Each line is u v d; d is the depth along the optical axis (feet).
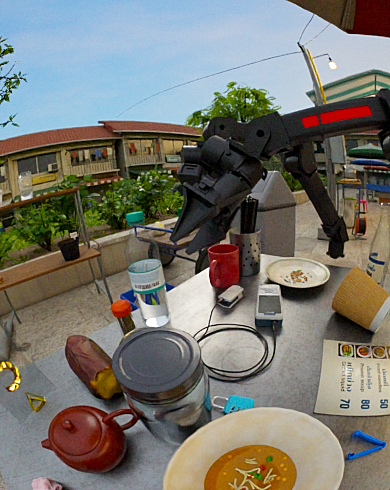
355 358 0.651
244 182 0.993
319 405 0.508
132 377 0.391
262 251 3.969
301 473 0.225
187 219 0.930
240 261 1.781
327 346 0.807
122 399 0.719
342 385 0.548
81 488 0.224
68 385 0.767
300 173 1.477
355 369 0.591
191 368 0.404
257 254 1.758
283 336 0.994
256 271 1.804
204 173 1.138
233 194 0.991
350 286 0.879
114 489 0.261
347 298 0.878
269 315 1.085
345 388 0.525
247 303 1.390
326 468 0.175
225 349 0.996
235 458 0.373
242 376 0.776
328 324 0.970
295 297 1.334
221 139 1.056
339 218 1.626
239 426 0.443
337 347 0.772
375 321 0.690
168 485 0.234
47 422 0.507
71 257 3.632
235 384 0.758
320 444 0.270
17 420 0.446
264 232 3.830
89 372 0.705
